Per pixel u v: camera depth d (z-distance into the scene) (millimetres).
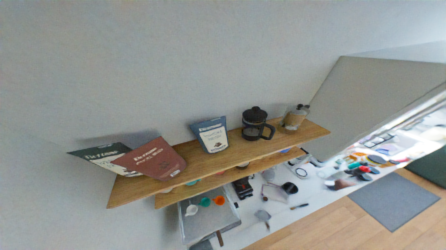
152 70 306
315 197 1011
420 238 1304
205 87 395
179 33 268
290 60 426
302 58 438
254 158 484
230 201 737
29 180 288
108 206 373
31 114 292
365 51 524
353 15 375
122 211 484
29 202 274
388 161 1099
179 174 446
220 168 456
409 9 430
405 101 391
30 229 259
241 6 268
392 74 392
